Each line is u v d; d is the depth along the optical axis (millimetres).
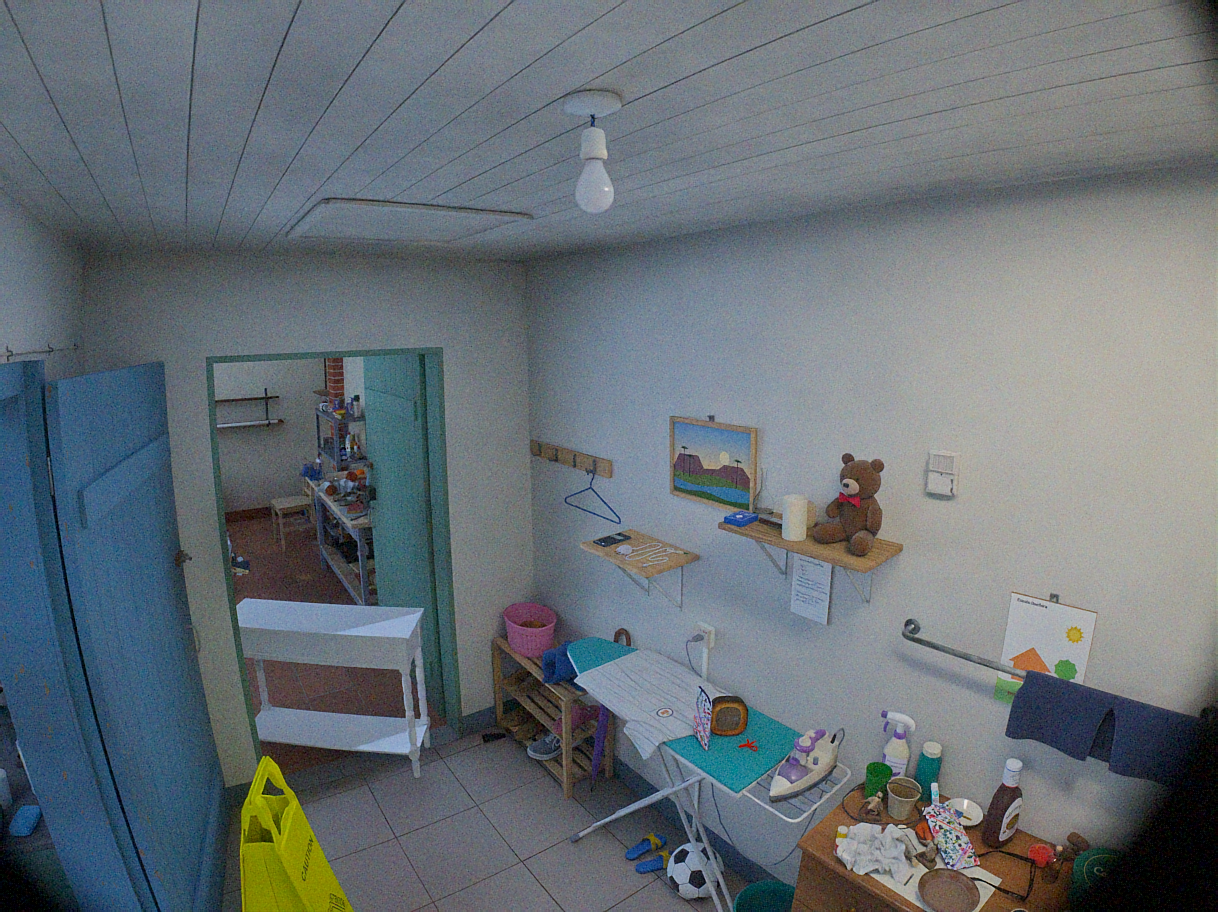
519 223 1857
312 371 6975
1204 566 896
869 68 714
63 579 1176
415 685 3403
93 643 1205
